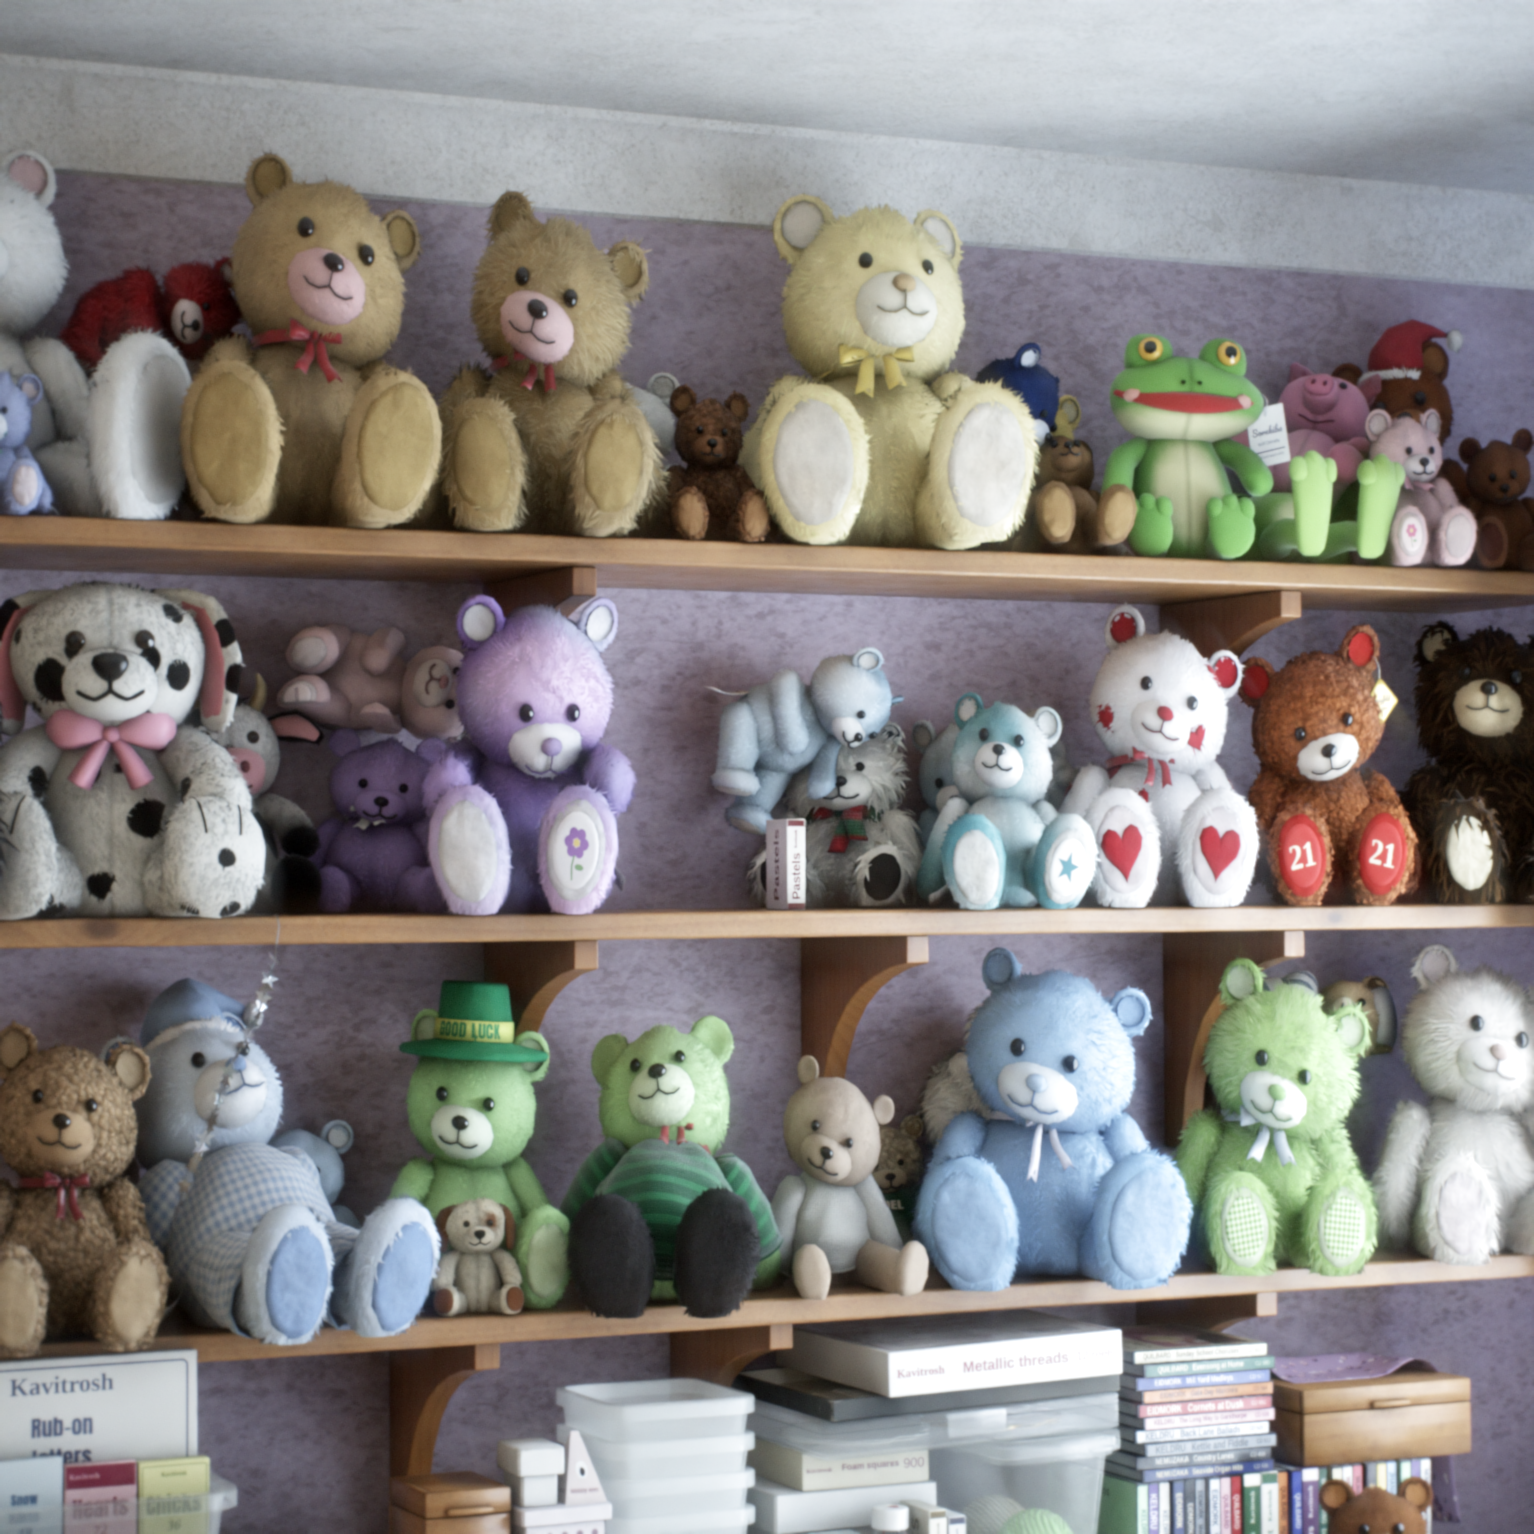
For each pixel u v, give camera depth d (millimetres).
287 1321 2467
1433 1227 2927
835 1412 2727
